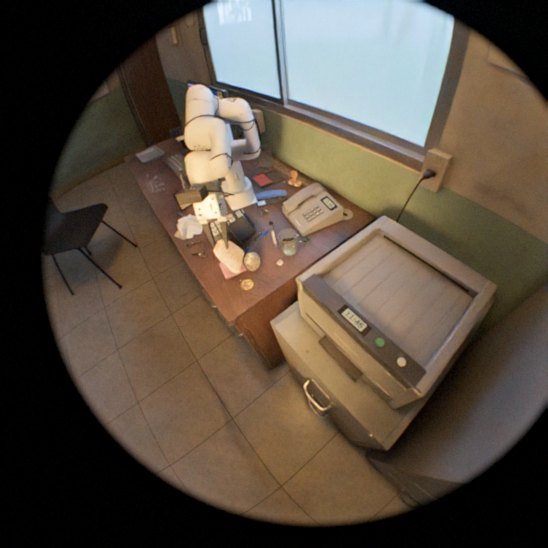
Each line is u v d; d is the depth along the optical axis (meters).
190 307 1.562
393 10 0.562
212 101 0.657
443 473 0.351
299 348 0.691
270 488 0.941
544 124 0.438
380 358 0.463
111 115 2.538
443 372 0.635
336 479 0.968
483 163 0.602
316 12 0.731
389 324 0.537
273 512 0.865
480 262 0.767
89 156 2.613
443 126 0.636
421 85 0.650
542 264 0.606
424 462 0.462
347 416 0.658
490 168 0.595
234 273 0.832
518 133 0.497
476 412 0.449
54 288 1.641
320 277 0.619
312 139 1.069
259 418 1.146
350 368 0.591
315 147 1.085
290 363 1.003
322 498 0.914
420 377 0.434
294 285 0.898
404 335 0.518
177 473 0.950
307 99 1.022
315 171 1.184
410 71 0.648
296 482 0.961
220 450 1.043
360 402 0.595
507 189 0.589
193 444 1.053
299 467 1.004
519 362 0.441
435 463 0.415
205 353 1.363
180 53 1.586
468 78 0.511
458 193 0.705
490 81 0.478
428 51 0.577
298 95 1.048
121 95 2.482
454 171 0.677
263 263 0.872
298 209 1.017
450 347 0.469
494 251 0.708
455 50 0.496
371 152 0.870
